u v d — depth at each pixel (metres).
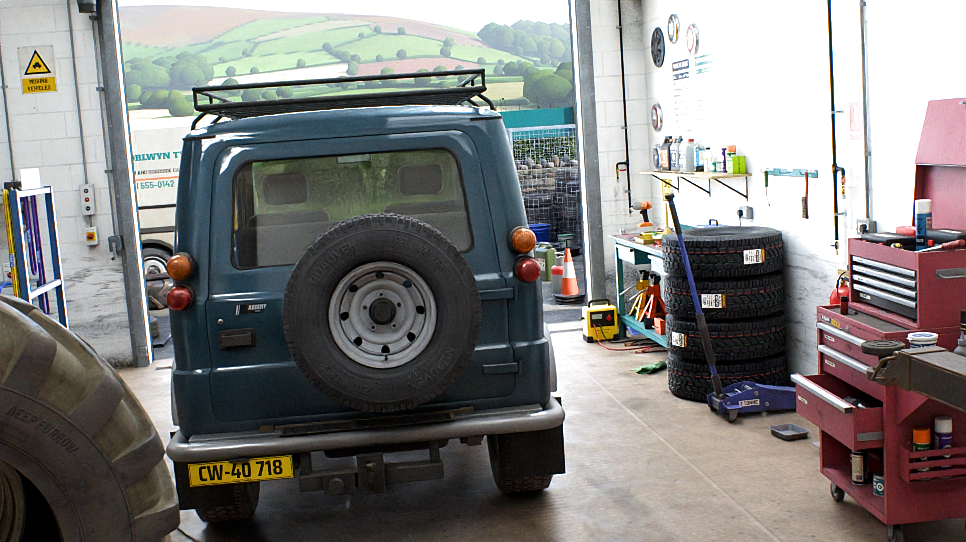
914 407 3.922
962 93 4.756
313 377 4.019
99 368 2.683
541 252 12.828
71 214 8.991
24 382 2.521
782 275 6.753
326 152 4.400
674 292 6.749
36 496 3.024
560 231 17.596
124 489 2.776
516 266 4.431
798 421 6.128
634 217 9.692
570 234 15.857
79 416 2.637
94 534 2.764
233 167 4.373
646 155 9.641
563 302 10.979
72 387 2.622
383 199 25.300
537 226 15.566
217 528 5.012
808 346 6.624
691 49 8.178
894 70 5.323
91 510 2.737
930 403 4.092
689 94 8.411
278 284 4.364
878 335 4.103
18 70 8.796
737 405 6.224
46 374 2.551
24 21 8.758
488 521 4.874
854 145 5.812
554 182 18.080
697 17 8.084
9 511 3.287
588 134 9.464
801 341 6.722
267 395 4.384
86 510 2.731
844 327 4.432
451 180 25.755
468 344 4.065
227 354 4.366
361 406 4.057
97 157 8.968
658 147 9.250
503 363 4.472
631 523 4.723
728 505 4.857
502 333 4.481
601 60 9.483
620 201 9.656
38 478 2.643
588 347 8.690
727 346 6.579
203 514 4.889
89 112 8.917
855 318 4.460
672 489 5.130
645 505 4.938
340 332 4.064
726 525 4.614
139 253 9.175
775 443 5.742
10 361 2.500
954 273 4.049
